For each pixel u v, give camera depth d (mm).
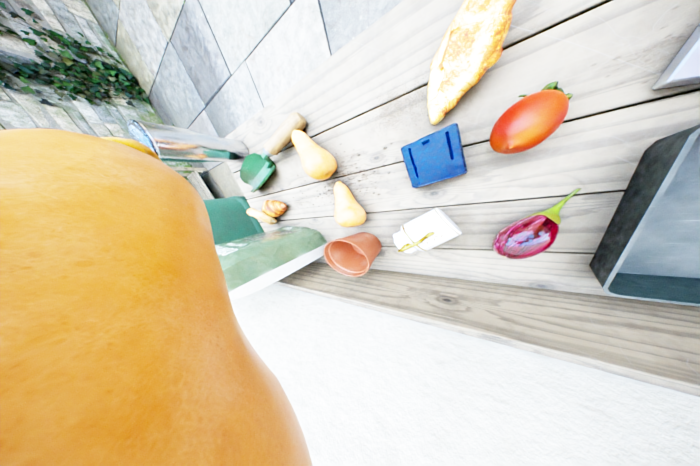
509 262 276
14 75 1376
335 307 340
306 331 290
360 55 233
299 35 936
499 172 226
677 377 144
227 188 2140
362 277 402
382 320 286
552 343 187
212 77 1364
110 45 1754
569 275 247
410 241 265
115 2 1450
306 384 205
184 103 1696
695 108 145
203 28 1186
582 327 199
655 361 157
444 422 154
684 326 182
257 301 410
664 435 128
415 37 200
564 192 207
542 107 146
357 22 798
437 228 241
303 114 316
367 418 166
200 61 1342
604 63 154
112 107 1777
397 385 189
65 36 1559
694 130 125
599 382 164
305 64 994
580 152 186
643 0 134
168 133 312
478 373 188
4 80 1334
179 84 1591
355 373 209
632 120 162
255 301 412
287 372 224
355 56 236
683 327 182
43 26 1477
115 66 1761
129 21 1488
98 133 1716
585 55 156
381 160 291
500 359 198
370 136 280
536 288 274
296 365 232
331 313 324
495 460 129
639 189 165
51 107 1516
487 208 253
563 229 224
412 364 208
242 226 666
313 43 923
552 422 144
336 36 861
